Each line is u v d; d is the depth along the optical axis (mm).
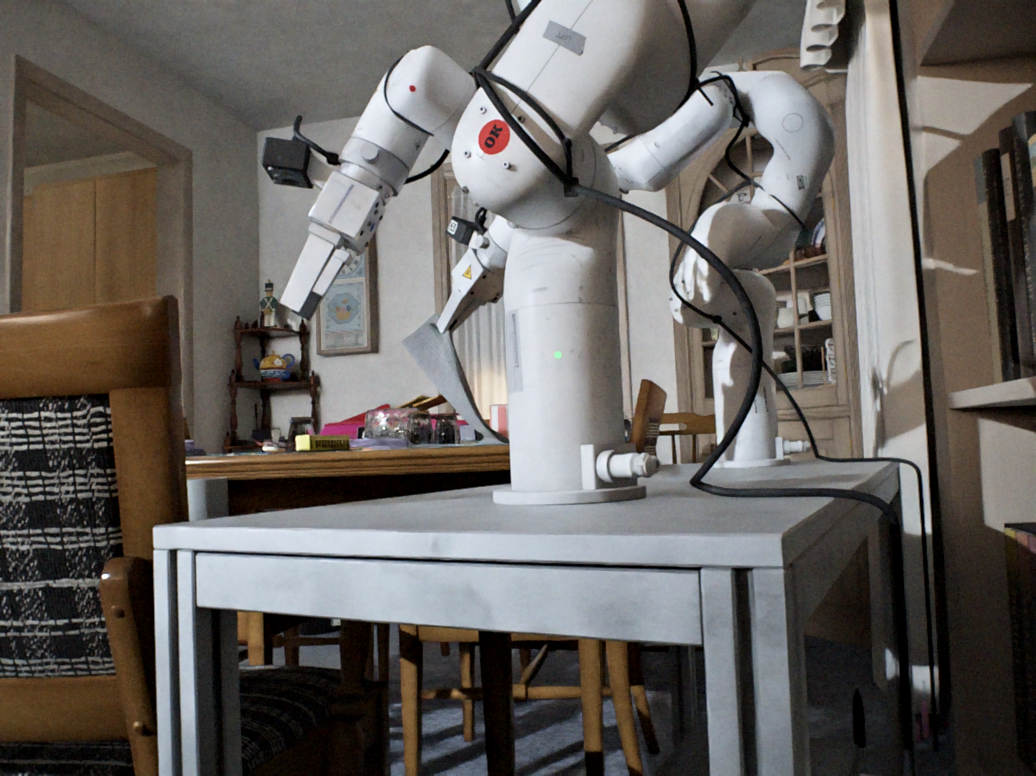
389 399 3947
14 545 650
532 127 578
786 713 365
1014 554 776
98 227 3780
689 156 1177
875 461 1215
